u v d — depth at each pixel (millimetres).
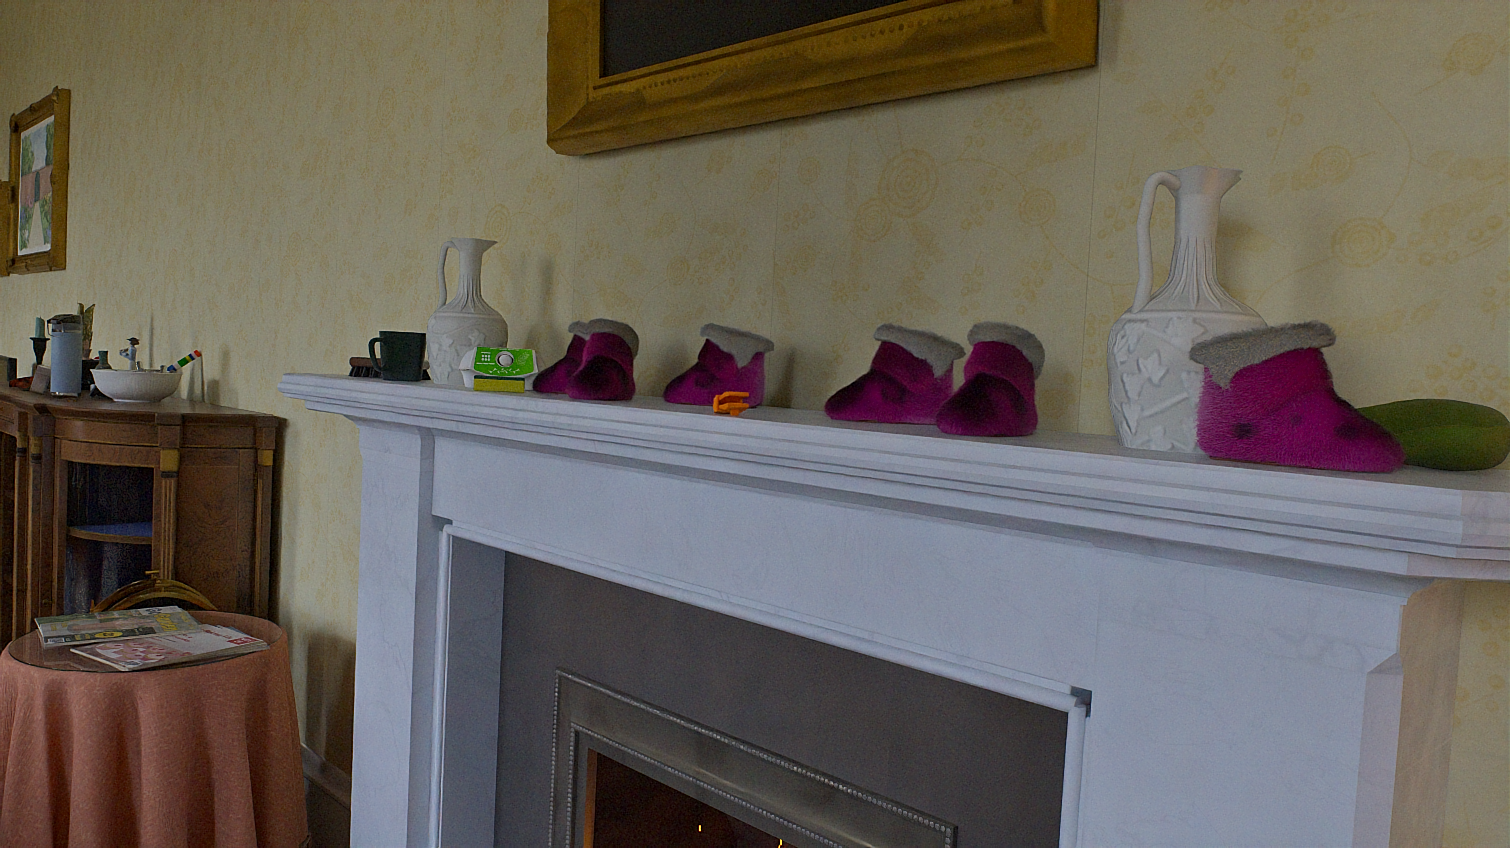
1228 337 905
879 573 1276
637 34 1844
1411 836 941
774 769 1572
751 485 1419
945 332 1445
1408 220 1056
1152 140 1242
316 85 2890
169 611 2586
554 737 1961
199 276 3540
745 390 1530
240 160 3284
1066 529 1087
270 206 3111
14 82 5629
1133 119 1259
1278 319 1143
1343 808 892
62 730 2160
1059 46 1240
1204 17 1200
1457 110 1026
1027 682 1155
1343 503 770
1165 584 1002
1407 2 1056
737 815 1615
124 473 3135
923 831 1383
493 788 2120
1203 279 1029
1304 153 1125
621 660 1841
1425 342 1045
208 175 3486
